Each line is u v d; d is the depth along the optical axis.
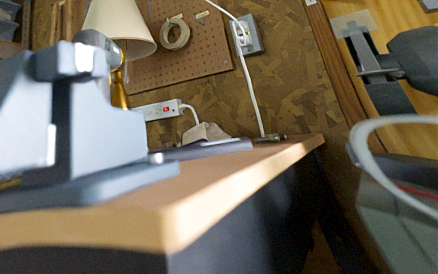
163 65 0.988
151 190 0.228
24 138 0.219
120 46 0.838
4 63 0.259
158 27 1.042
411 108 0.471
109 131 0.285
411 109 0.473
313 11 0.763
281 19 0.808
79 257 0.225
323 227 0.609
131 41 0.956
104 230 0.189
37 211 0.233
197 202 0.188
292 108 0.739
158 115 0.945
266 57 0.808
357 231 0.636
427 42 0.477
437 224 0.285
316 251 0.665
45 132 0.234
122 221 0.183
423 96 0.683
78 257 0.226
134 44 0.953
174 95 0.961
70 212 0.211
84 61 0.249
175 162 0.286
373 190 0.348
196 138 0.587
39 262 0.248
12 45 1.498
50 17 1.549
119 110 0.306
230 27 0.895
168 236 0.165
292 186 0.425
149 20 1.078
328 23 0.780
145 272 0.187
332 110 0.688
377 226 0.289
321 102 0.705
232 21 0.848
